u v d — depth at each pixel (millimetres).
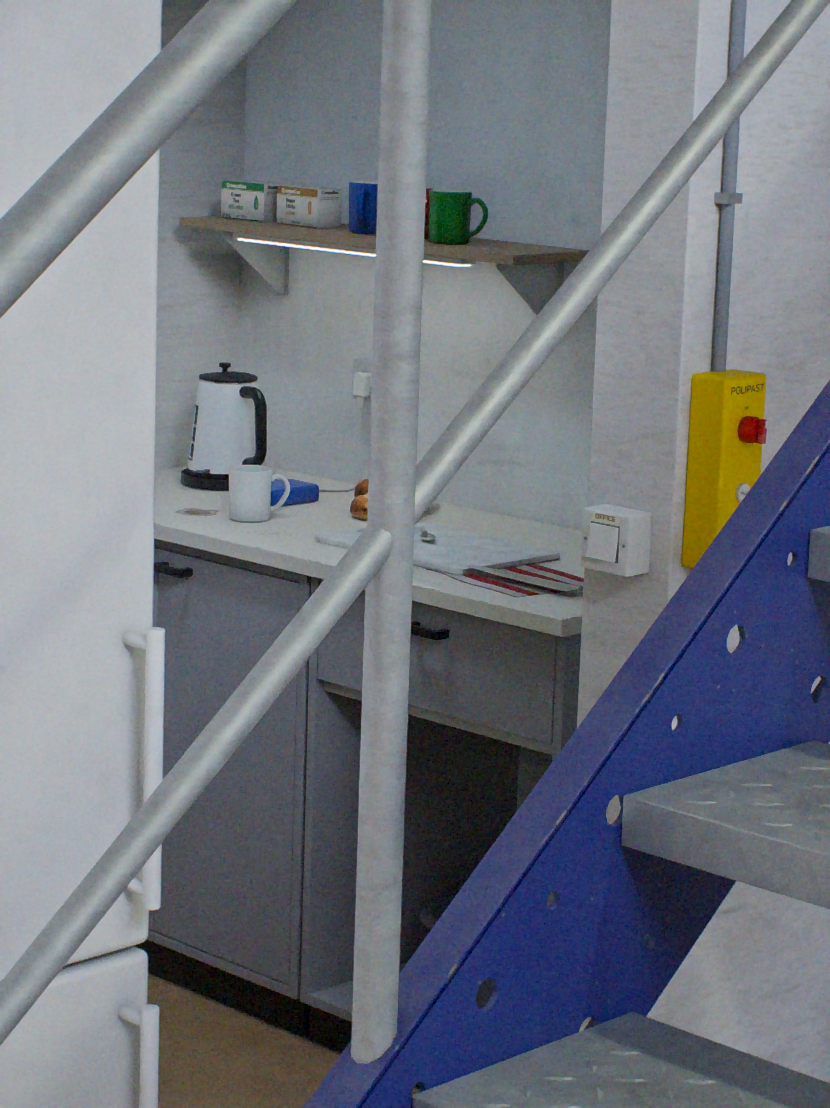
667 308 3412
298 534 4750
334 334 5285
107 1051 3172
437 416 5112
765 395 3451
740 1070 1916
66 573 3004
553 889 1932
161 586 4855
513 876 1907
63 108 2893
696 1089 1878
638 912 2012
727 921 3689
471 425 1808
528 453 4957
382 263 1732
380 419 1751
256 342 5450
